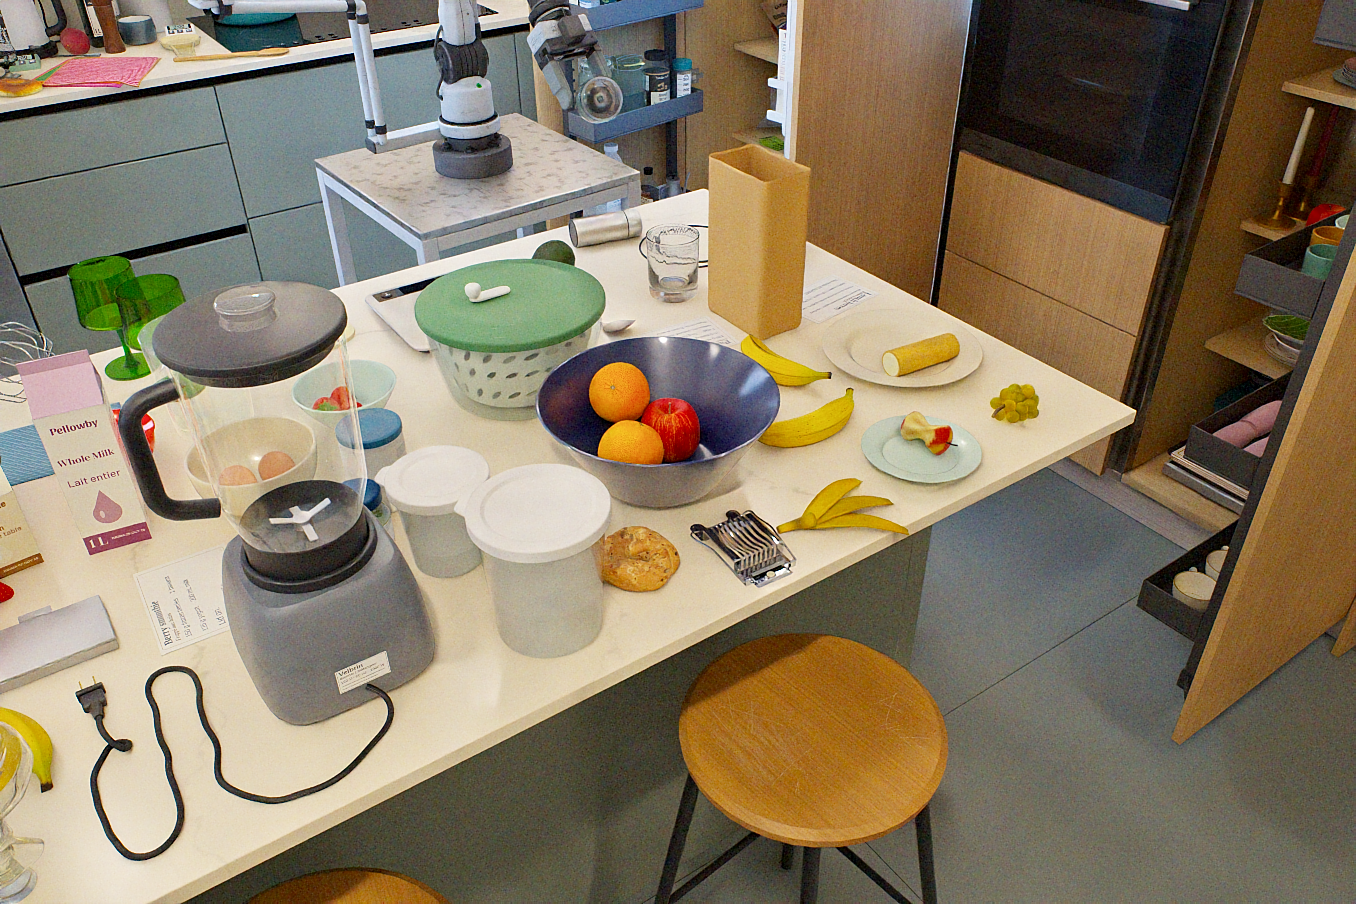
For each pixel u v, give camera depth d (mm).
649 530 1232
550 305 1427
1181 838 1994
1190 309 2501
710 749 1354
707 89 3739
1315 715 2228
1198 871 1938
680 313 1723
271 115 3038
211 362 846
